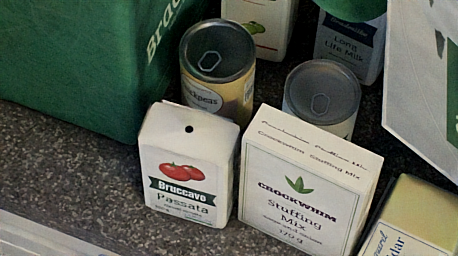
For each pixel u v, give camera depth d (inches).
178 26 42.39
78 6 34.84
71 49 37.35
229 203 39.16
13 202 40.85
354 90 39.62
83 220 40.30
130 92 38.44
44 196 40.82
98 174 41.34
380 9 36.82
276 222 38.81
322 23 41.65
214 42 39.56
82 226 40.22
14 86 41.75
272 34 42.42
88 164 41.57
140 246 39.77
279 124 35.24
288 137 34.96
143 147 36.48
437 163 33.64
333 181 34.22
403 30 34.40
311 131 35.10
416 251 37.99
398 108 32.73
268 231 39.78
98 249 44.64
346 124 39.34
